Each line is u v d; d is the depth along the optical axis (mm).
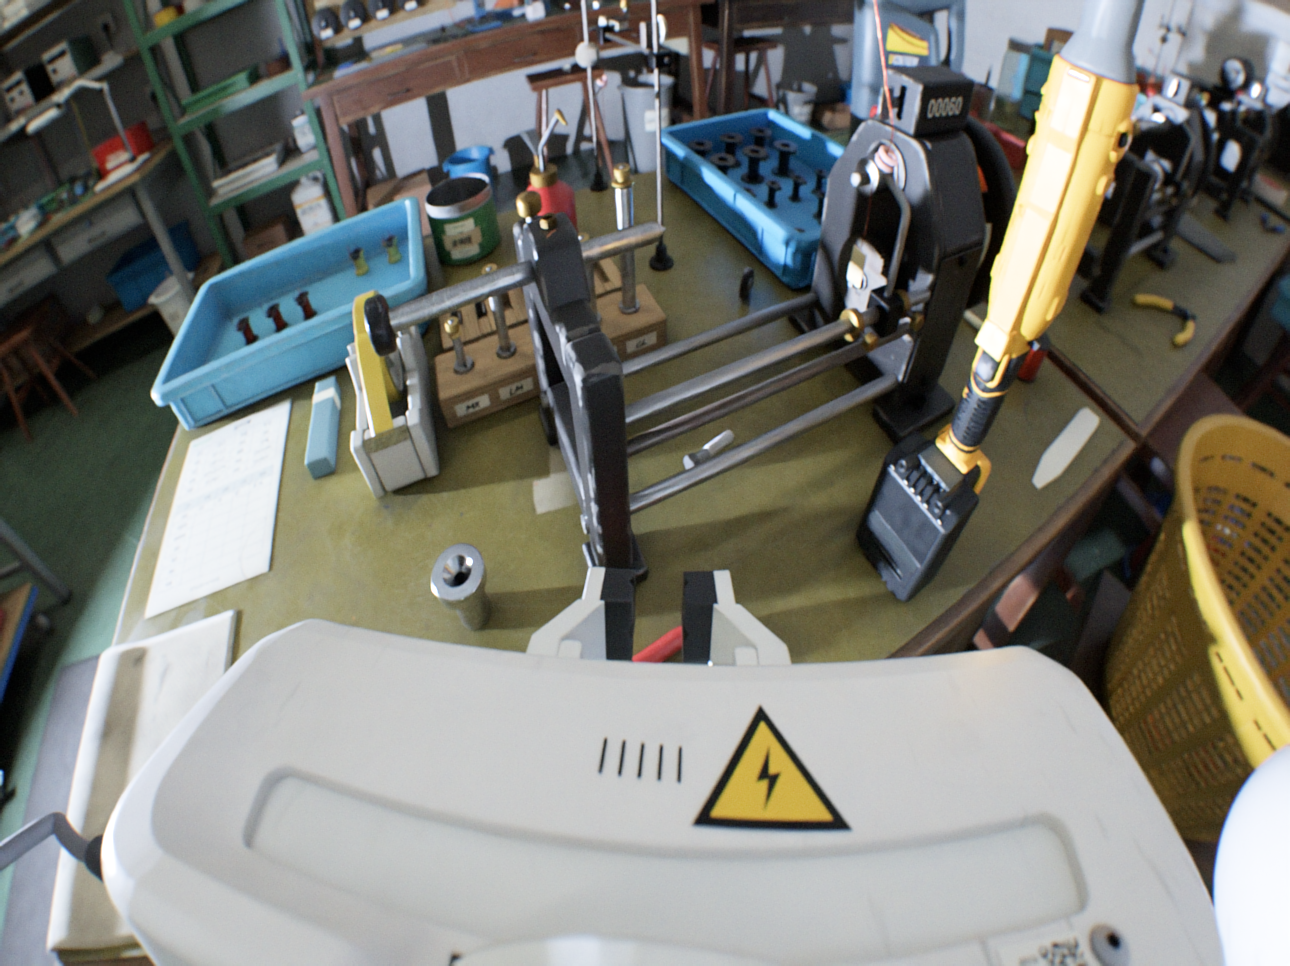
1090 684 445
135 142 1763
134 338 2346
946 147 306
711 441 428
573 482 371
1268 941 56
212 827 61
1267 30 917
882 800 66
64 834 66
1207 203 672
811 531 359
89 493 1552
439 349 557
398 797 73
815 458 402
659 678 96
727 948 53
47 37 1527
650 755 80
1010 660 84
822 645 303
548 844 69
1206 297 474
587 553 358
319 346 530
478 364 475
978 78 2401
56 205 1696
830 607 319
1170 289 494
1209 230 598
